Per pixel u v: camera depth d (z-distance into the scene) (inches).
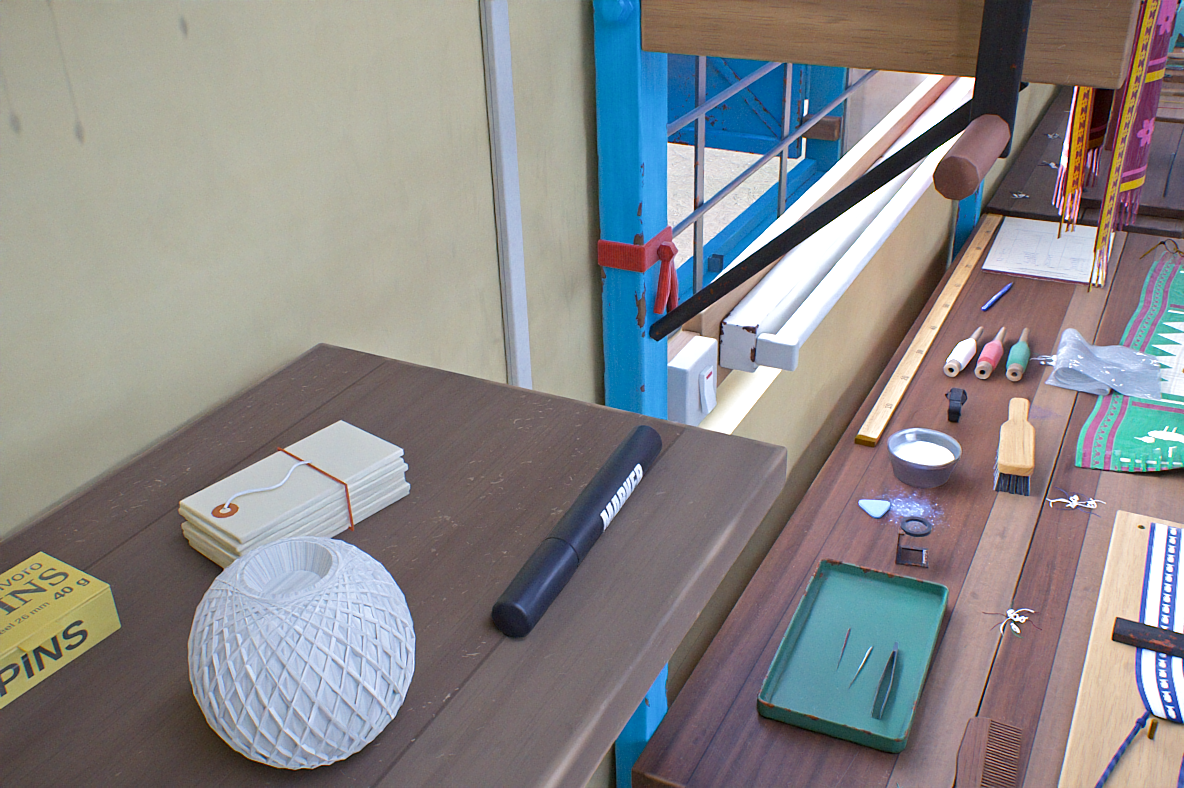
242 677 12.96
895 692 47.03
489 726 14.72
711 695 47.34
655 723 45.65
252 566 13.74
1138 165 70.26
